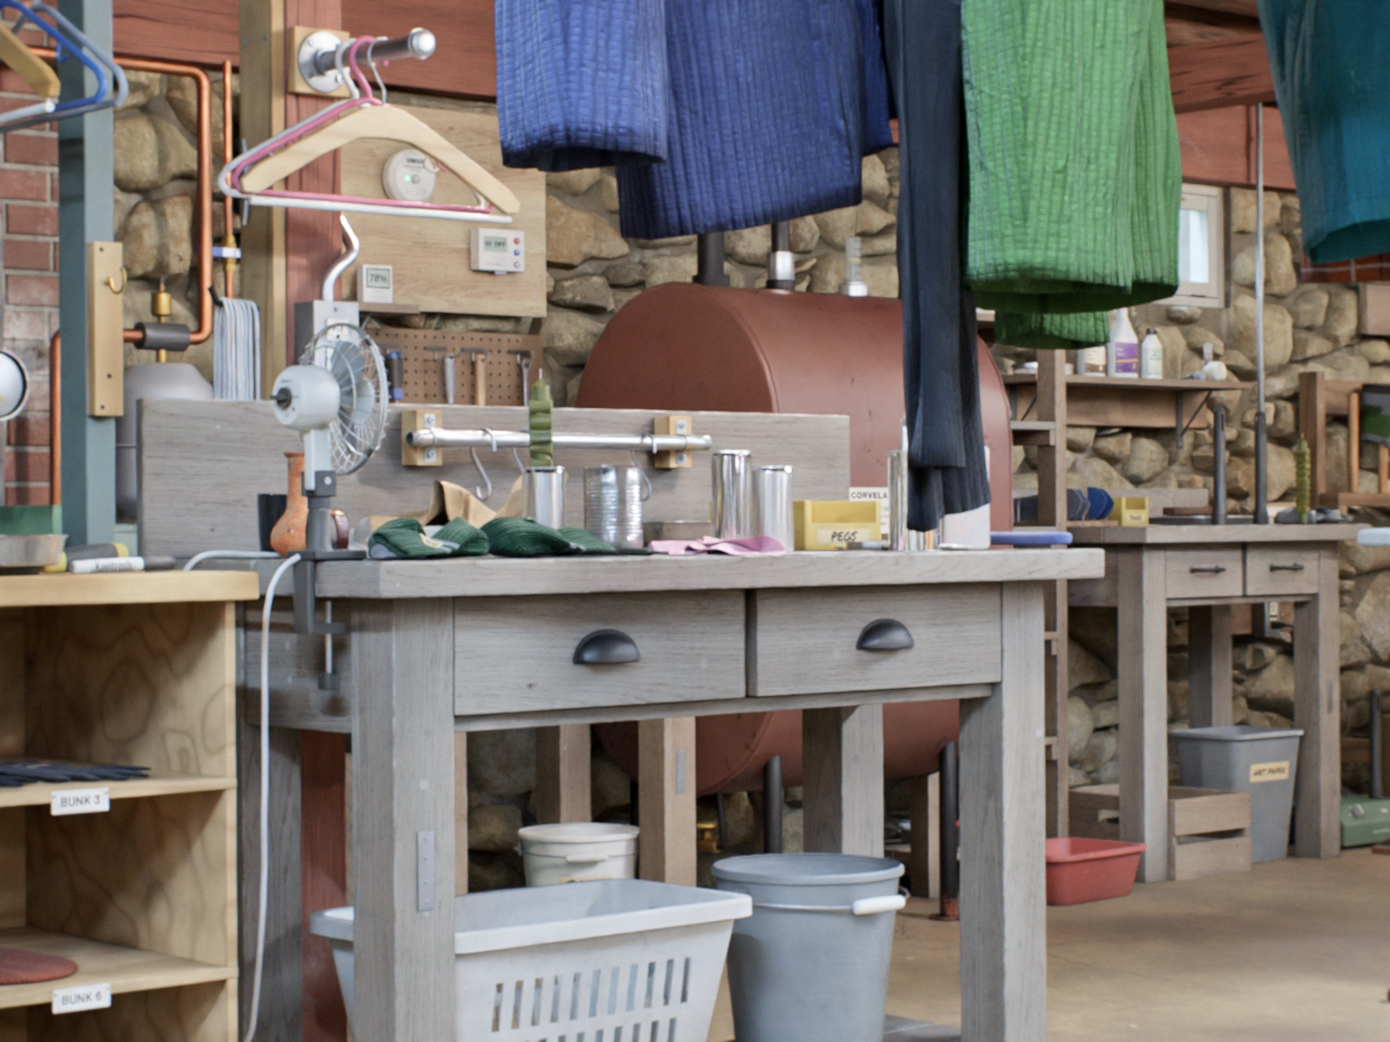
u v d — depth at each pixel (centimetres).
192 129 596.2
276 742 352.0
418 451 377.7
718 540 367.1
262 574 334.7
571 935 347.3
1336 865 742.9
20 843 347.7
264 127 383.7
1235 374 827.3
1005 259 147.9
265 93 383.4
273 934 351.6
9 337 555.2
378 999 327.8
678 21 146.9
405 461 379.5
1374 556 860.8
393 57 371.6
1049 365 715.3
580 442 393.1
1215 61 708.3
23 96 558.1
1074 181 148.3
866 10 168.2
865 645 373.8
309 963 385.0
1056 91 147.4
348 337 383.7
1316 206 212.8
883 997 390.9
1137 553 711.0
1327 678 759.0
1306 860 754.1
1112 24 149.8
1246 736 740.3
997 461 642.3
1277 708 835.9
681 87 147.4
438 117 625.8
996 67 148.0
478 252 629.0
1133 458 793.8
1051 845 700.8
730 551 359.5
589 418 401.3
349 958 352.0
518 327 650.2
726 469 375.8
